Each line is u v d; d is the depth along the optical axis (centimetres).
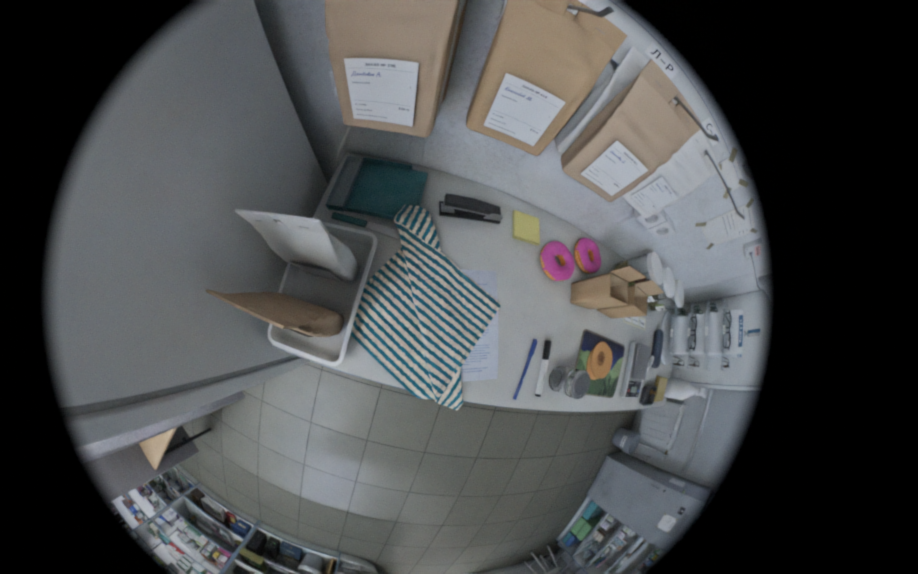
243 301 21.0
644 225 28.9
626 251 45.3
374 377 40.4
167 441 44.0
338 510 109.1
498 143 33.8
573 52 7.0
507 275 44.6
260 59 13.6
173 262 17.1
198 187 17.5
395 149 43.8
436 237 43.4
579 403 41.5
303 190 45.0
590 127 15.8
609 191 21.1
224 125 16.4
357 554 99.9
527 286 44.6
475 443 123.0
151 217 11.7
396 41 9.9
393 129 21.4
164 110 6.3
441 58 11.2
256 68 14.3
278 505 104.7
